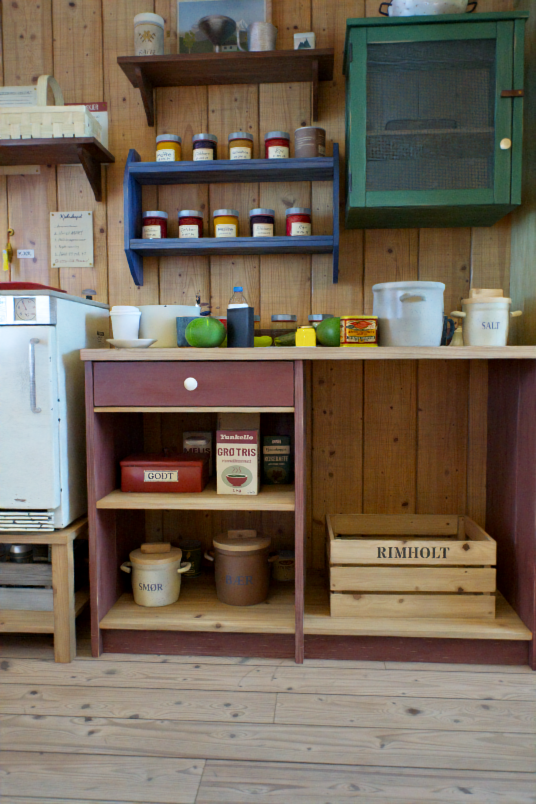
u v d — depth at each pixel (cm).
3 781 130.6
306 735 145.9
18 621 185.3
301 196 222.3
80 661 182.0
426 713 154.6
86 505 197.5
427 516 214.9
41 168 228.2
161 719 152.7
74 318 187.7
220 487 190.9
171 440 231.4
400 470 226.0
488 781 129.8
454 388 222.7
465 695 162.7
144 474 193.1
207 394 176.6
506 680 170.1
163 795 126.1
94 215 227.9
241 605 194.8
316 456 227.9
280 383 174.9
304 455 195.7
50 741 144.1
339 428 226.6
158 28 208.8
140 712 155.7
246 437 188.8
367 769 133.8
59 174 227.9
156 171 208.9
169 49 222.1
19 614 190.3
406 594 202.0
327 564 202.3
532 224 195.6
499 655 178.6
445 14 182.5
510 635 175.3
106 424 190.5
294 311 225.0
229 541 197.4
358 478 227.7
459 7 191.5
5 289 177.8
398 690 165.3
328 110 219.6
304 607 194.0
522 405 183.5
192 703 159.6
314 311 224.5
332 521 214.3
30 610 193.3
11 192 229.6
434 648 179.8
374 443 226.1
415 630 177.4
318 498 228.9
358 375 225.2
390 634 177.8
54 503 174.0
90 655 185.7
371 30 185.3
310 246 207.9
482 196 186.1
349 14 217.0
